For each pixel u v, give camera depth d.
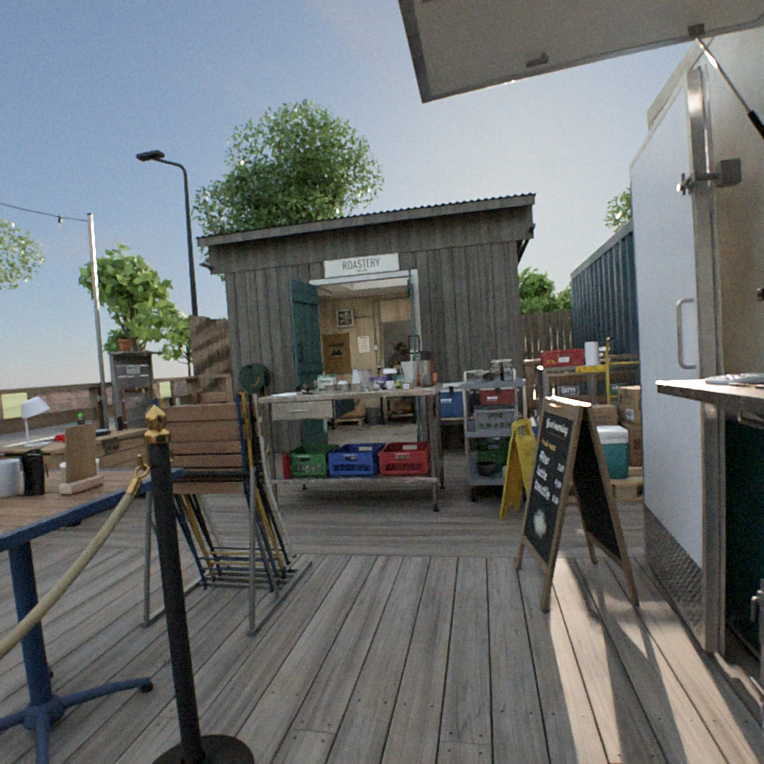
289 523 3.261
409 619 1.938
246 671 1.652
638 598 1.894
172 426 2.086
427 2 0.973
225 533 3.132
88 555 0.899
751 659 1.500
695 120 1.435
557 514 1.912
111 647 1.841
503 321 5.349
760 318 1.430
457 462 4.837
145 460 4.288
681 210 1.576
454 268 5.420
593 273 7.160
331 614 2.017
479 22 1.066
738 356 1.572
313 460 3.574
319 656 1.721
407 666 1.631
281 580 2.340
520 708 1.388
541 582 2.172
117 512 0.985
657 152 1.777
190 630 1.944
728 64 1.482
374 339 8.808
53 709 1.383
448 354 5.496
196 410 2.044
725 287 1.629
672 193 1.650
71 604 2.216
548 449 2.149
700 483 1.539
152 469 1.119
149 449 1.118
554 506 1.973
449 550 2.622
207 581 2.409
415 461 3.416
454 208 5.116
